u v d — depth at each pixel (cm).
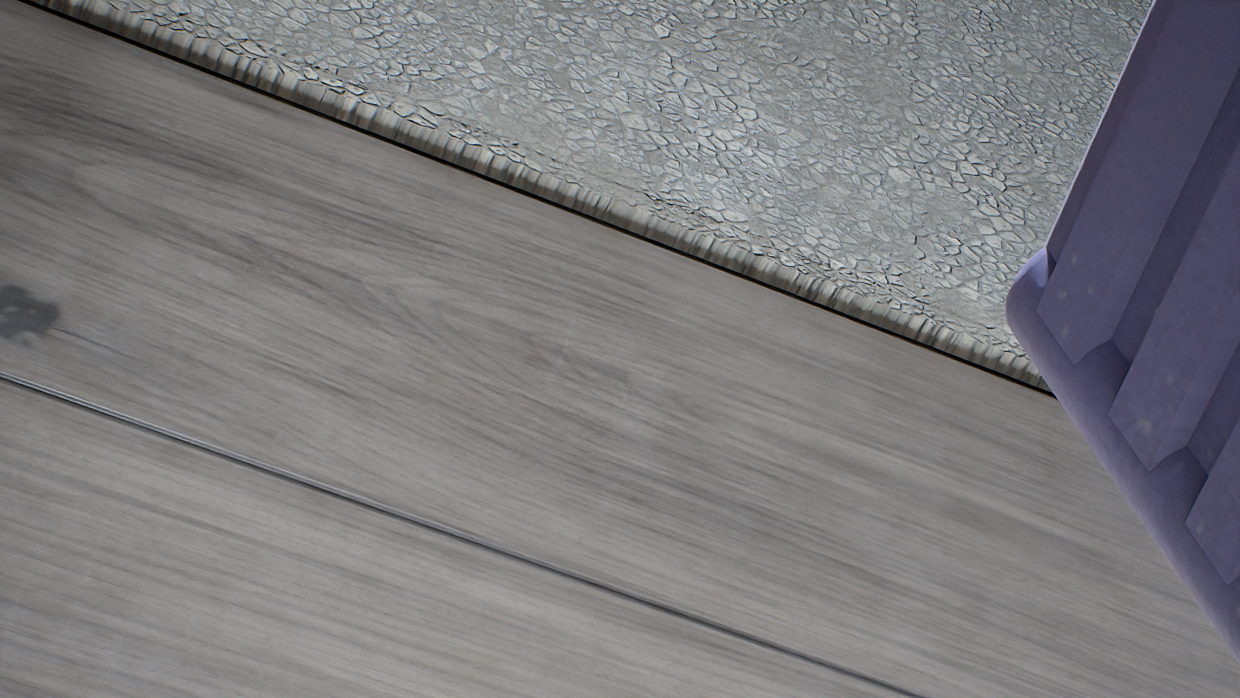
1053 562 135.0
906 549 131.2
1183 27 8.8
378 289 127.8
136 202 124.9
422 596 116.5
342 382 122.8
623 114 141.6
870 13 157.4
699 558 125.0
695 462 129.0
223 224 126.3
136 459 114.9
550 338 130.5
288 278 125.7
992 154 153.2
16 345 116.3
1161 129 8.9
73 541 110.7
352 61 135.3
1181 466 9.0
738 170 142.6
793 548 128.0
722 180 141.5
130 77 130.2
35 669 105.9
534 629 118.0
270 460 118.0
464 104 136.8
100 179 124.9
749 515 128.2
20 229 120.8
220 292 123.4
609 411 128.9
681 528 125.7
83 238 122.0
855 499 132.0
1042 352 9.5
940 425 138.3
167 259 123.3
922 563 131.0
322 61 134.4
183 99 130.7
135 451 115.2
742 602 124.3
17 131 124.7
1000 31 162.1
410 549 118.0
